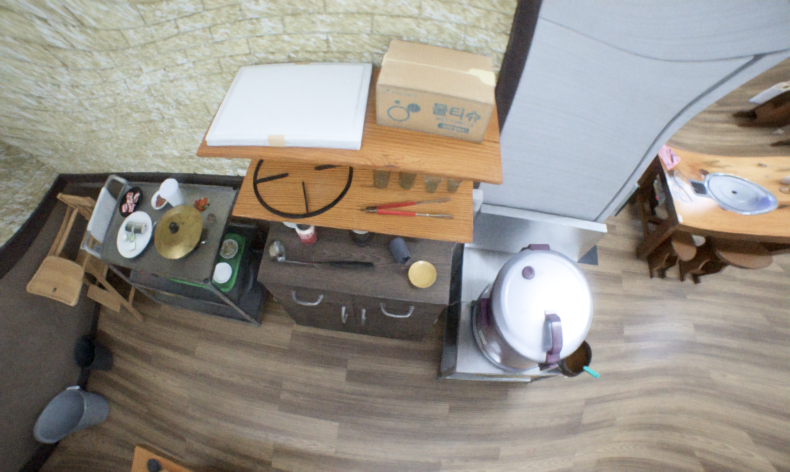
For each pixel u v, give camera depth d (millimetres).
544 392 1955
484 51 811
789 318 2086
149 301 2184
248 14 757
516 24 679
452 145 804
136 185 1549
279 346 2093
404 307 1441
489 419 1906
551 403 1920
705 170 1836
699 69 641
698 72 646
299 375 2025
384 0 713
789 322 2073
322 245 1417
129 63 868
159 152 1369
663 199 1846
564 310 1214
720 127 3053
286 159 794
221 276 1698
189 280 1332
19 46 842
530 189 1316
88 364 1804
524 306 1225
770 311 2105
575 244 1520
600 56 685
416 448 1847
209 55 890
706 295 2155
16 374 1485
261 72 876
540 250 1320
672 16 559
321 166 1120
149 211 1488
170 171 1506
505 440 1842
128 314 2135
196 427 1850
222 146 808
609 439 1749
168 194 1359
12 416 1515
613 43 630
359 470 1791
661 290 2191
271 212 1073
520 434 1851
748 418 1793
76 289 1419
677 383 1870
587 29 624
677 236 1909
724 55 618
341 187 1111
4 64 915
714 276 2229
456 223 1061
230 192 1519
